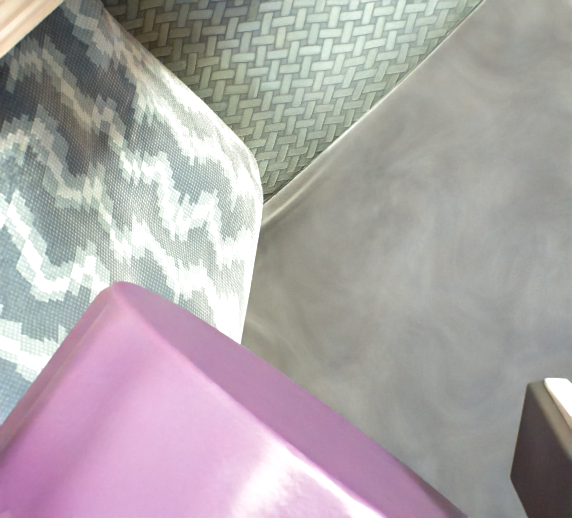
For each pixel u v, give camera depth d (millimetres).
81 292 482
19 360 438
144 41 674
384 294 730
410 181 721
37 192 470
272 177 794
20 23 327
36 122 480
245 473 86
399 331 727
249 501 85
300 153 786
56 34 520
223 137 671
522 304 698
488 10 726
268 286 760
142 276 539
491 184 702
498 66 711
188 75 704
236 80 721
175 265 569
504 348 702
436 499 128
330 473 86
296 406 117
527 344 696
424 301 720
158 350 94
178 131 609
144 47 638
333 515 86
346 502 85
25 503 96
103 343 99
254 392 103
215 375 95
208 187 618
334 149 754
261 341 775
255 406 94
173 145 598
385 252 728
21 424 103
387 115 737
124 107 561
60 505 91
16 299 450
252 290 765
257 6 688
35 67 493
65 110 503
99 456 91
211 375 93
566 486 97
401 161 724
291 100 748
